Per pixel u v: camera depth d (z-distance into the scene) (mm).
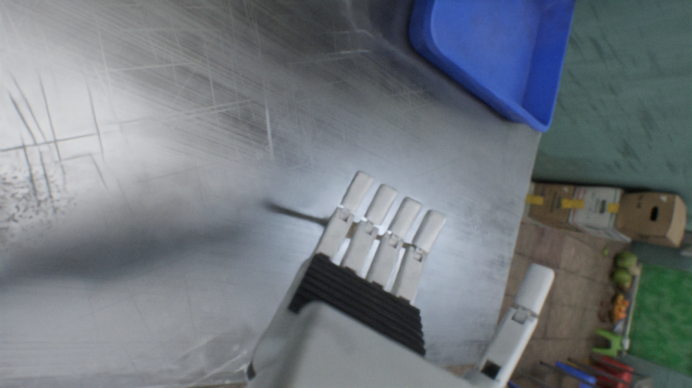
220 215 307
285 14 325
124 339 271
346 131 383
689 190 1574
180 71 276
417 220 474
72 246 245
